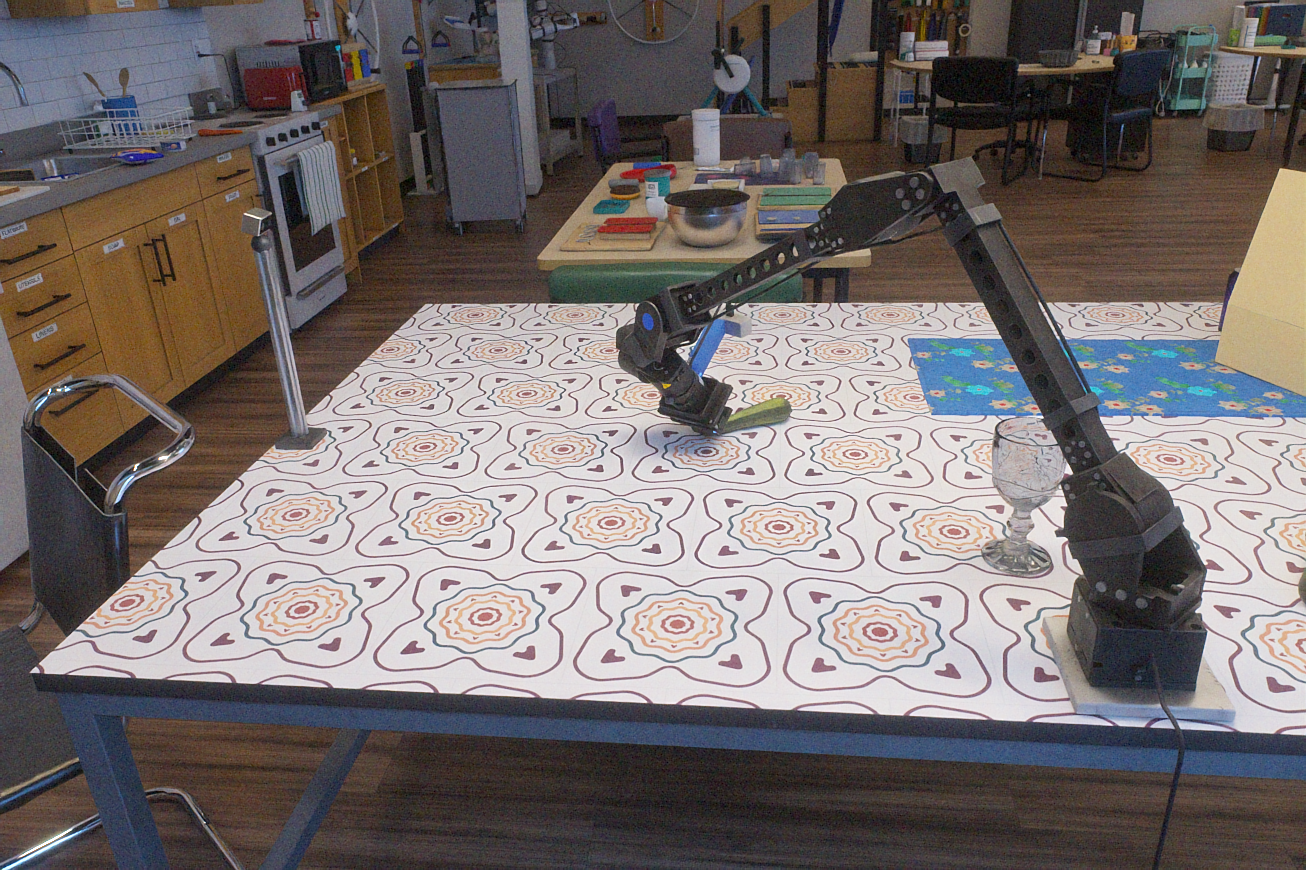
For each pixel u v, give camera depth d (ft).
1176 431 4.889
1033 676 3.268
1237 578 3.729
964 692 3.210
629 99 34.007
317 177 14.779
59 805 6.445
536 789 6.405
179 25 15.195
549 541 4.175
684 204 9.062
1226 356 5.559
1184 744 2.905
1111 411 5.100
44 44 12.384
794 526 4.206
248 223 4.649
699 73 33.412
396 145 24.105
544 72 26.322
